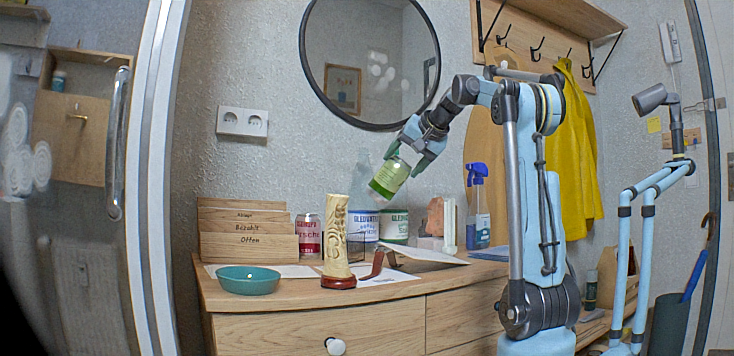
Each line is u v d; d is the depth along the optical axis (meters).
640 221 1.672
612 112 1.910
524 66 1.486
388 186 0.908
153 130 0.352
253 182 0.961
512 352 0.380
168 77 0.370
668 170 0.644
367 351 0.630
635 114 1.788
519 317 0.356
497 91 0.485
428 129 0.834
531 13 1.706
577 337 1.176
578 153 1.571
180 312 0.772
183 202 0.846
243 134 0.930
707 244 1.262
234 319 0.517
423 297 0.718
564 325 0.387
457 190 1.327
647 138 1.713
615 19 1.709
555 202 0.435
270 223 0.881
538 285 0.403
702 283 1.295
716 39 1.410
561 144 1.639
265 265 0.802
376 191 0.904
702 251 1.267
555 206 0.433
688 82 1.539
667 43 1.601
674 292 1.412
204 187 0.885
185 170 0.864
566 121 1.635
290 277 0.700
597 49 2.024
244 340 0.516
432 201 1.052
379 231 1.077
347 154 1.127
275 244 0.845
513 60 1.491
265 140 1.000
